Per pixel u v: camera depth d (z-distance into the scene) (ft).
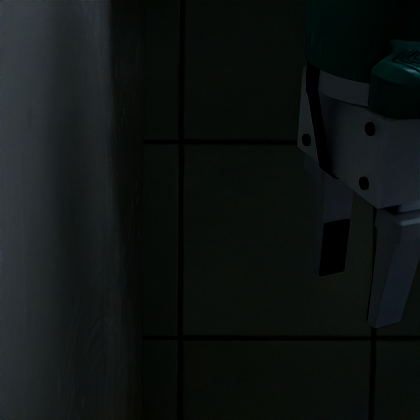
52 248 1.156
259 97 2.475
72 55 1.292
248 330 2.471
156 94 2.481
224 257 2.474
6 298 0.905
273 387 2.468
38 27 1.048
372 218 2.468
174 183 2.479
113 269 1.804
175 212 2.478
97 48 1.546
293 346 2.468
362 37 1.352
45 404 1.101
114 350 1.819
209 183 2.476
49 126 1.129
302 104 1.594
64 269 1.245
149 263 2.478
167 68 2.480
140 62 2.342
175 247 2.477
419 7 1.323
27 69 0.994
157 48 2.481
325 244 1.696
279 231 2.471
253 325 2.471
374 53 1.355
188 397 2.473
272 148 2.473
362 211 2.467
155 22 2.482
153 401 2.475
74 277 1.330
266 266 2.471
